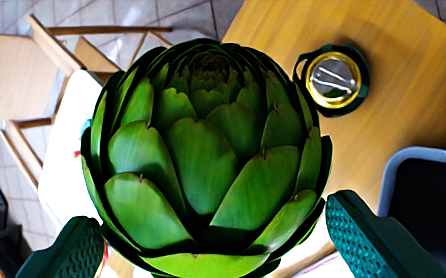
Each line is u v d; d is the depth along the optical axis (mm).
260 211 94
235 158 92
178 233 91
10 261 2384
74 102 673
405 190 395
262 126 98
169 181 90
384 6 379
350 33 408
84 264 99
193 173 91
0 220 2525
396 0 369
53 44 677
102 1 1610
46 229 2204
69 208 738
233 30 489
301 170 99
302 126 109
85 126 627
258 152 98
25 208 2343
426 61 363
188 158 90
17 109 881
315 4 424
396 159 282
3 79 771
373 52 397
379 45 391
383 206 294
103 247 117
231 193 89
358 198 106
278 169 92
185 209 94
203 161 90
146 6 1467
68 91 657
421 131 379
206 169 91
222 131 93
